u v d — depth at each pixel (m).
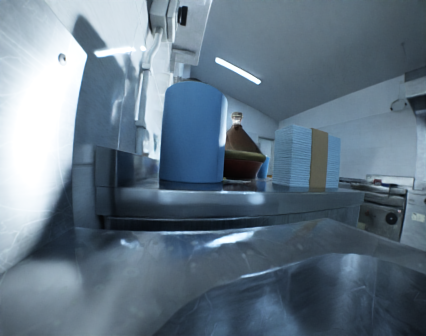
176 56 0.856
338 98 2.648
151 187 0.188
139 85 0.313
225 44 2.446
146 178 0.291
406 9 0.674
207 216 0.206
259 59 2.566
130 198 0.174
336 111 2.725
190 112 0.274
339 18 1.261
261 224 0.234
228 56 2.736
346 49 1.603
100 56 0.140
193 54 0.819
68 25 0.078
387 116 1.695
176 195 0.192
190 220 0.199
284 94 3.347
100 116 0.166
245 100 4.249
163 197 0.187
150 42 0.336
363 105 2.114
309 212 0.269
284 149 0.386
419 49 0.890
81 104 0.123
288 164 0.368
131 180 0.227
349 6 1.062
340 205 0.305
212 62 3.041
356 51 1.537
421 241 0.880
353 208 0.329
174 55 0.787
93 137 0.155
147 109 0.419
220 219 0.212
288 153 0.370
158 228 0.187
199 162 0.284
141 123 0.308
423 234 0.872
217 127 0.306
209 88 0.283
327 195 0.284
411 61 1.092
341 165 2.632
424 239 0.852
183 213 0.196
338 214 0.304
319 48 1.828
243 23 1.917
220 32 2.203
